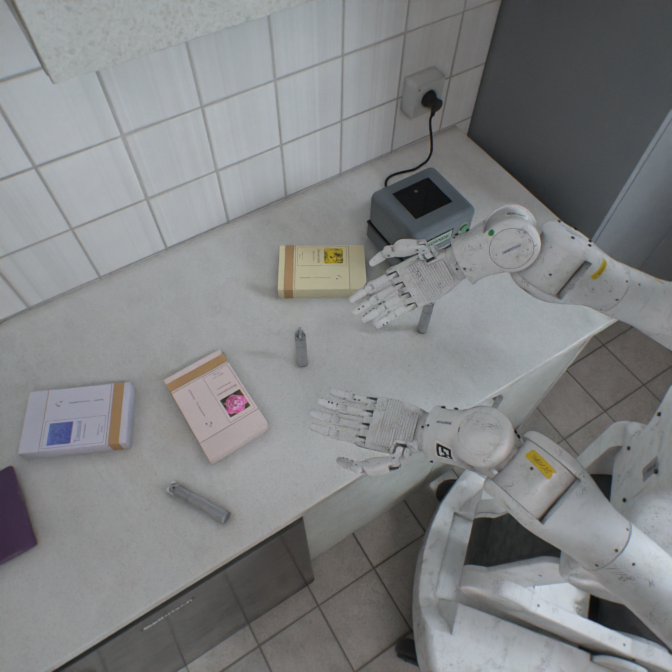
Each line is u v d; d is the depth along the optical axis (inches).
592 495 24.77
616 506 29.15
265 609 60.10
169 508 35.88
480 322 43.45
